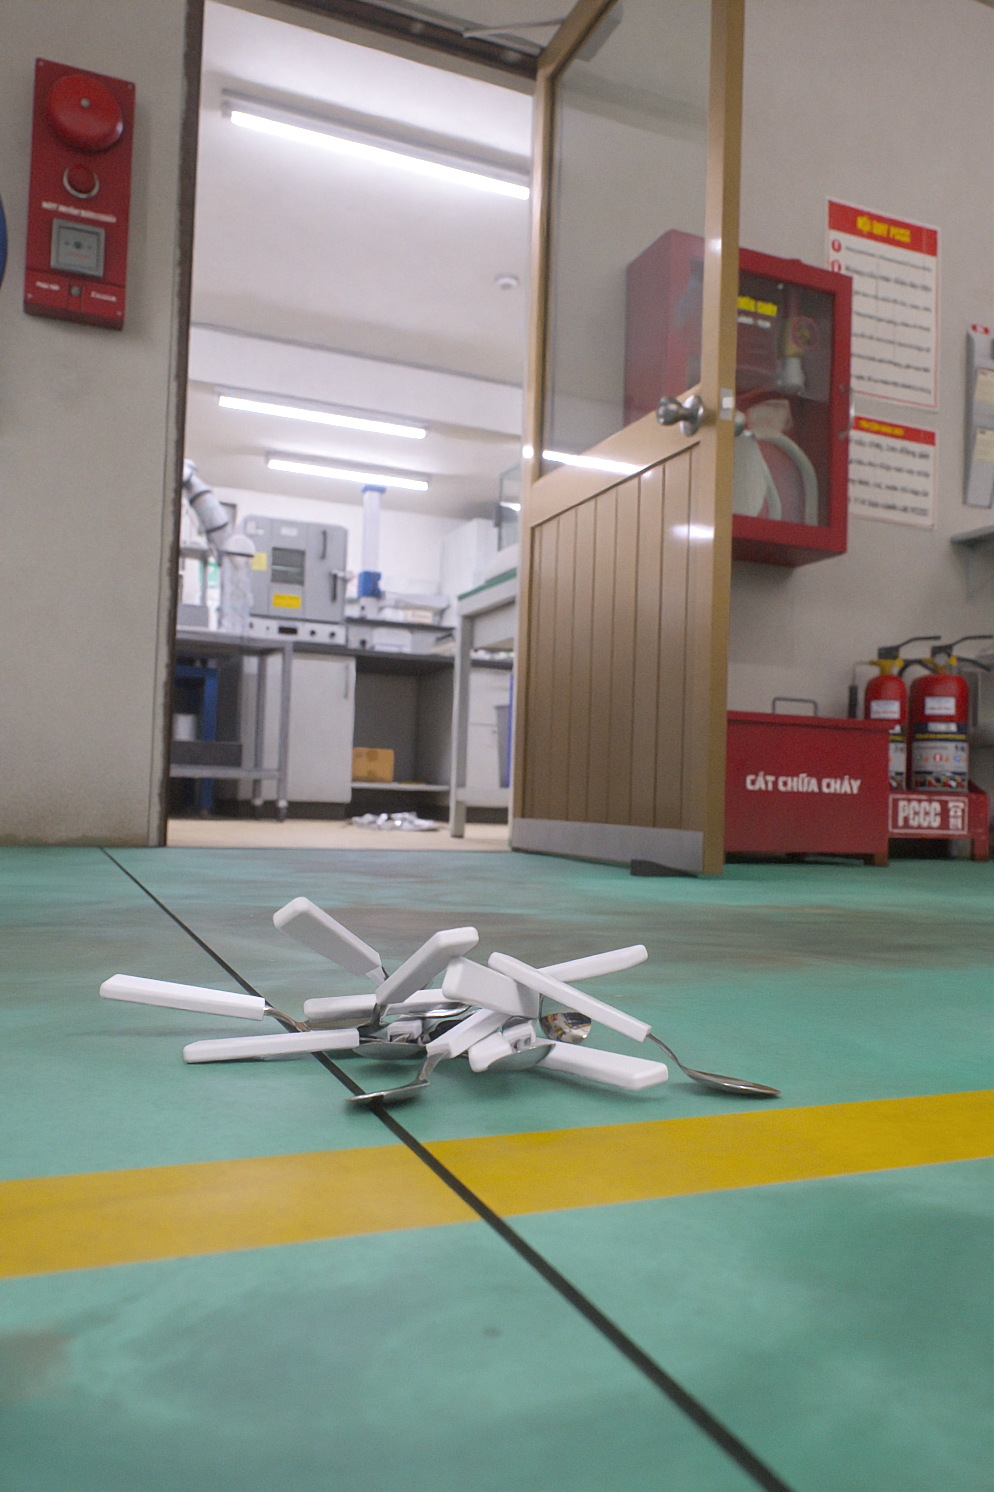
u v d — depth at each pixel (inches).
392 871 75.72
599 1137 17.44
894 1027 27.09
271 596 203.43
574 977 21.91
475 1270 12.39
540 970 22.58
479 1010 23.90
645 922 48.90
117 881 60.68
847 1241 13.58
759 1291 12.10
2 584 92.11
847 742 103.45
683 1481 8.66
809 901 62.74
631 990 31.14
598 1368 10.34
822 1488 8.63
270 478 335.60
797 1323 11.38
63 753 93.64
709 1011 28.37
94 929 40.34
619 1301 11.74
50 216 91.72
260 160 173.14
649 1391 9.97
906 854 128.21
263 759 197.53
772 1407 9.77
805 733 101.63
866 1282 12.42
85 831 94.18
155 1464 8.65
